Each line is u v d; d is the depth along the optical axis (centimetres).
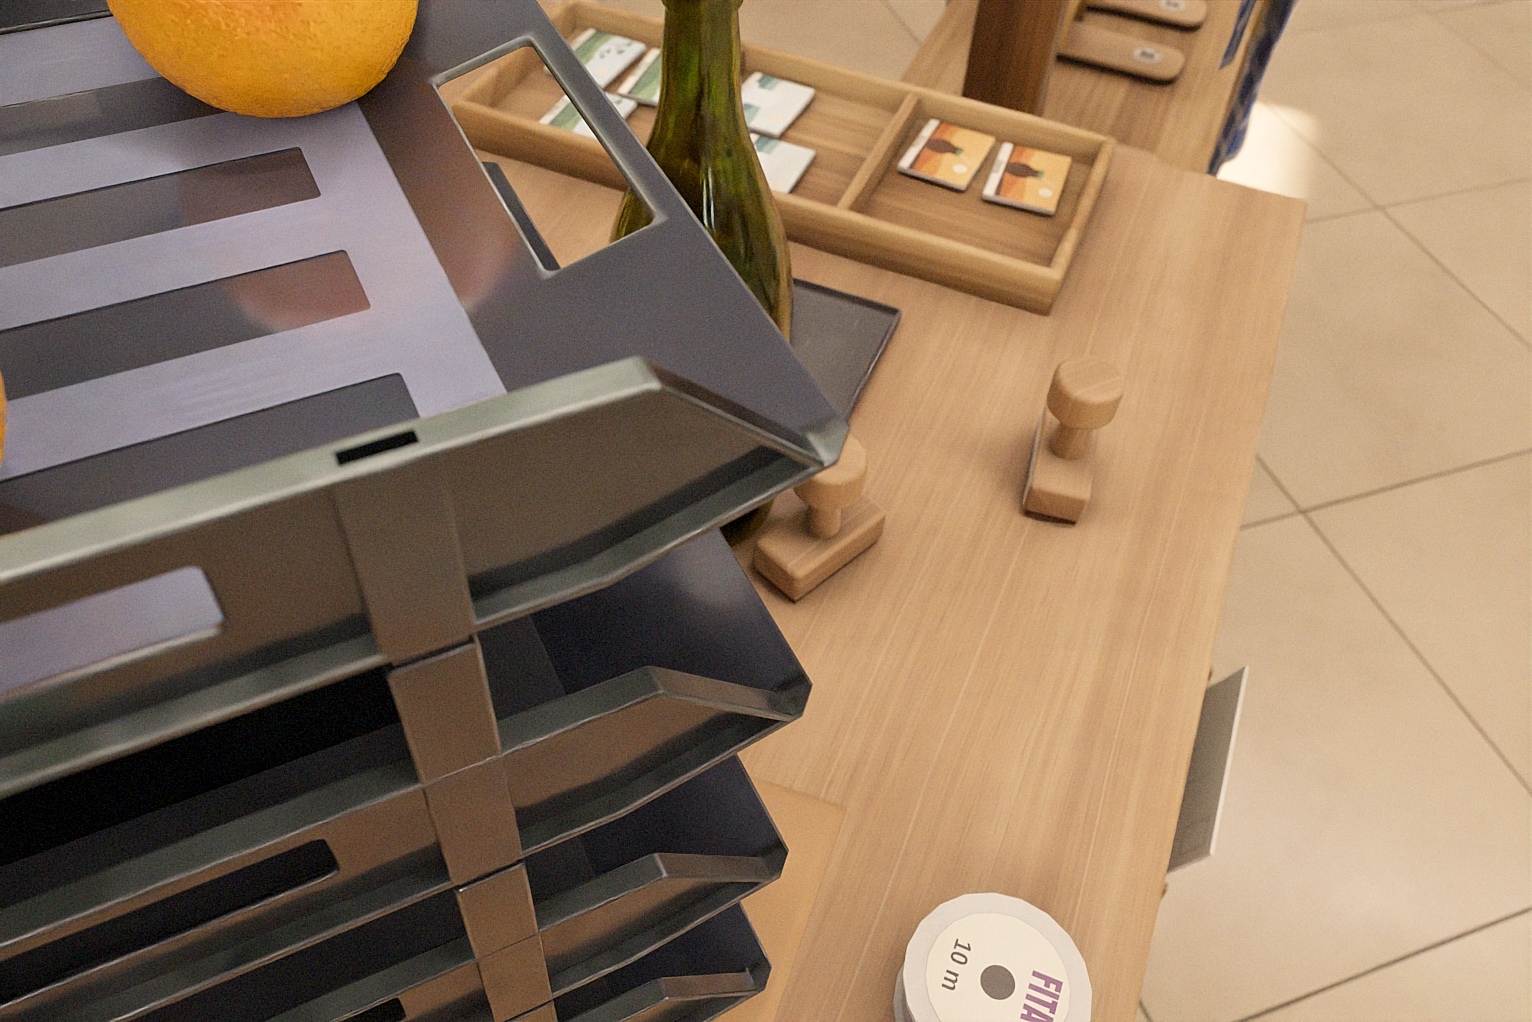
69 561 18.2
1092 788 54.3
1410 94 264.7
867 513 60.6
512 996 36.4
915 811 53.1
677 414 22.9
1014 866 51.8
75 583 19.3
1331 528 183.6
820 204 75.6
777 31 267.8
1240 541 181.1
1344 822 152.5
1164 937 141.9
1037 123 83.0
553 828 31.1
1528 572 180.1
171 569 20.0
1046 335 73.5
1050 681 57.8
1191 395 70.8
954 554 62.4
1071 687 57.6
